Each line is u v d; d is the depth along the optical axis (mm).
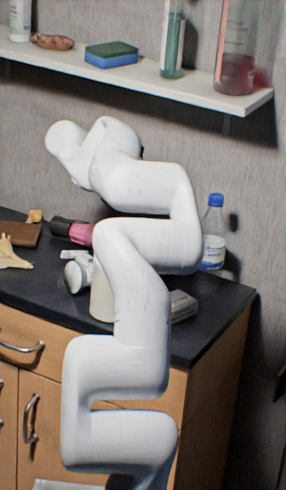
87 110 2132
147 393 1420
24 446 2159
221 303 2014
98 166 1611
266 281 2085
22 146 2256
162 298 1423
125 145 1687
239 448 2302
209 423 2088
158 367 1416
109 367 1398
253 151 1979
